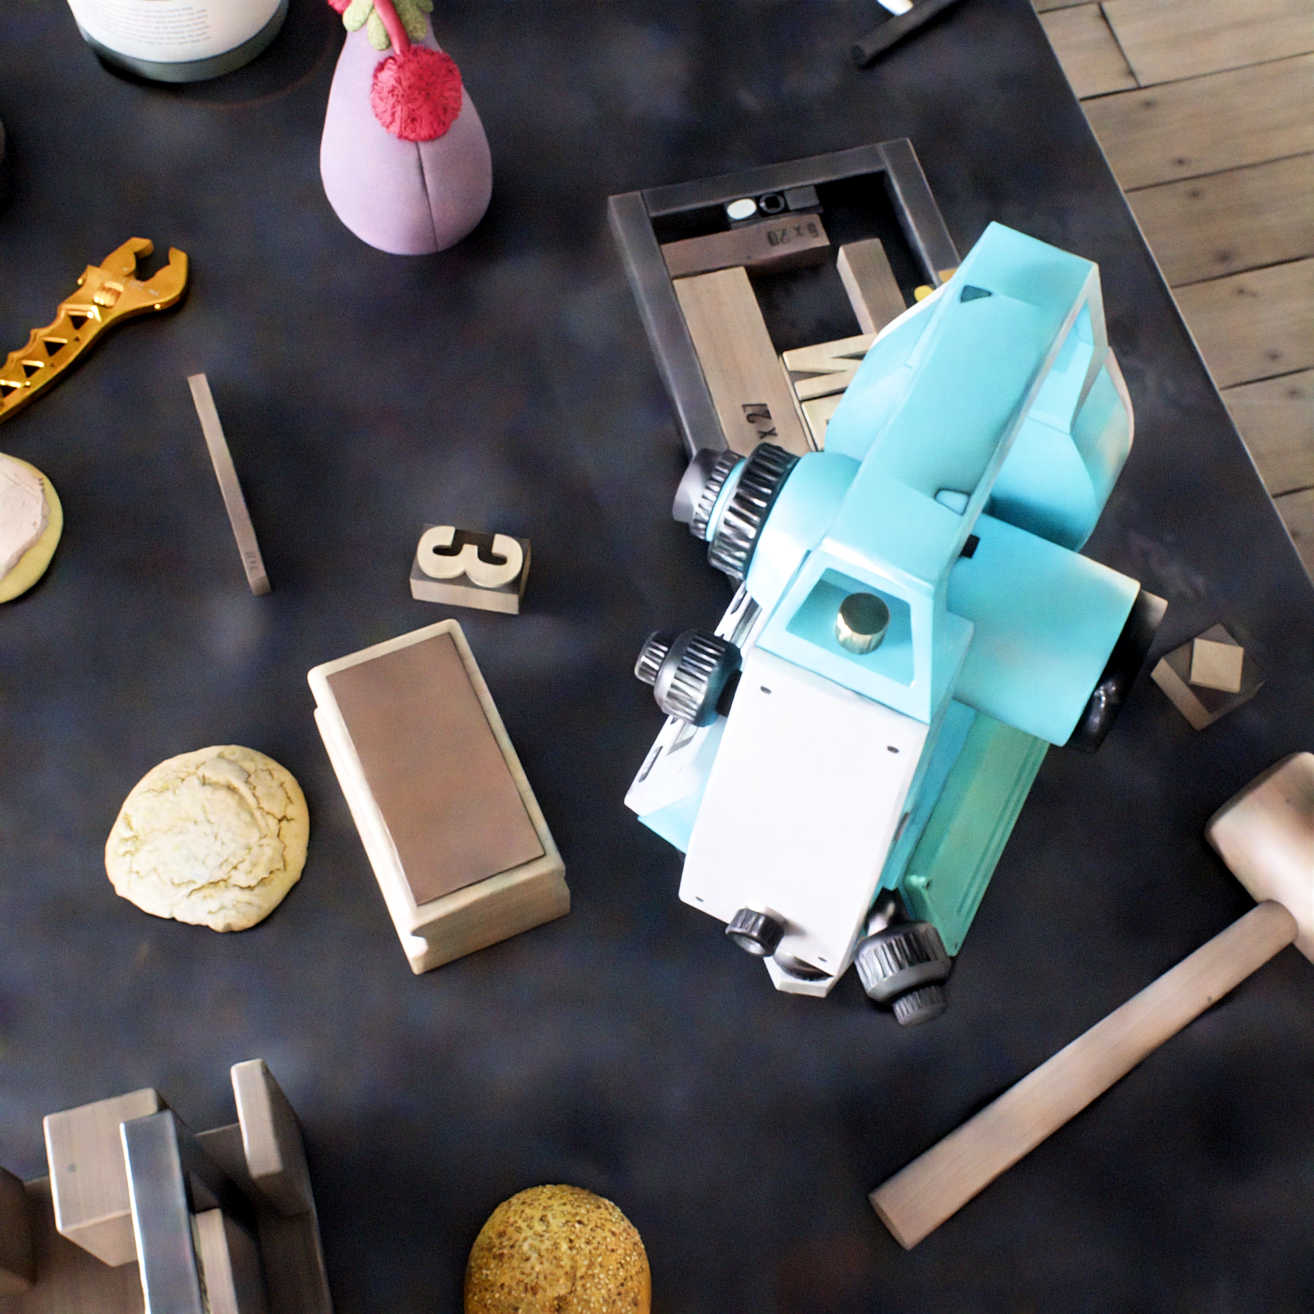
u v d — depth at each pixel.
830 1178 0.751
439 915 0.730
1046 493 0.598
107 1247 0.680
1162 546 0.889
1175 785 0.834
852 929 0.654
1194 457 0.912
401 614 0.857
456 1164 0.748
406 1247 0.733
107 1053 0.763
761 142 0.990
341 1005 0.775
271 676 0.841
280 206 0.959
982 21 1.034
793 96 1.005
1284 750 0.844
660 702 0.626
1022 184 0.984
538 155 0.981
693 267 0.932
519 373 0.919
